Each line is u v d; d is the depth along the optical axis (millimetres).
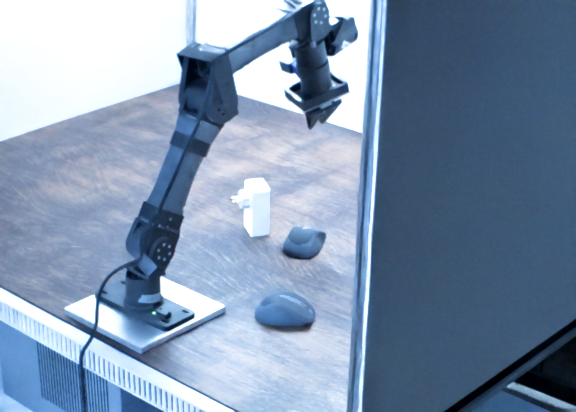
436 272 1711
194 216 2470
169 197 2014
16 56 2756
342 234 2425
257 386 1918
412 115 1525
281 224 2453
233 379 1932
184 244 2353
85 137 2849
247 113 3033
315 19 2080
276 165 2732
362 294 1599
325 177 2682
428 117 1556
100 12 2912
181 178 2013
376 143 1489
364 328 1619
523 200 1844
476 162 1692
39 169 2665
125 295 2099
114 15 2952
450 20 1516
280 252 2341
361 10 2803
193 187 2602
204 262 2289
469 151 1667
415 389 1782
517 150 1774
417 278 1675
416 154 1564
